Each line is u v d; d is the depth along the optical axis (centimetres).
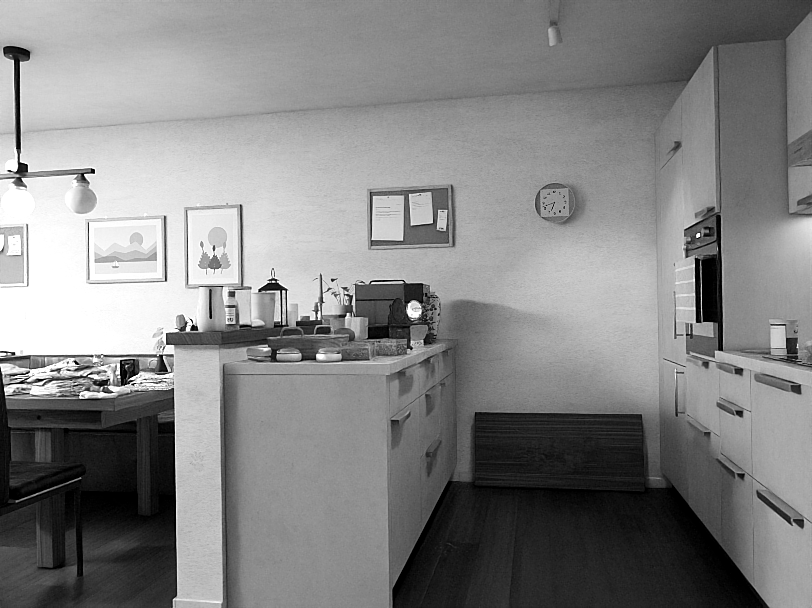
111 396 270.9
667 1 294.1
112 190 471.3
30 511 371.0
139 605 248.0
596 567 277.7
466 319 422.7
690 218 312.3
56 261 479.8
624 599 246.6
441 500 380.2
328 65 363.7
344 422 230.5
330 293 440.1
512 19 309.9
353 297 437.0
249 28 315.1
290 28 315.8
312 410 232.8
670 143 354.7
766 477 214.0
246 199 451.6
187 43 331.3
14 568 286.6
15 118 335.3
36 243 483.1
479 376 421.0
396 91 408.3
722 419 263.9
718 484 271.3
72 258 477.3
